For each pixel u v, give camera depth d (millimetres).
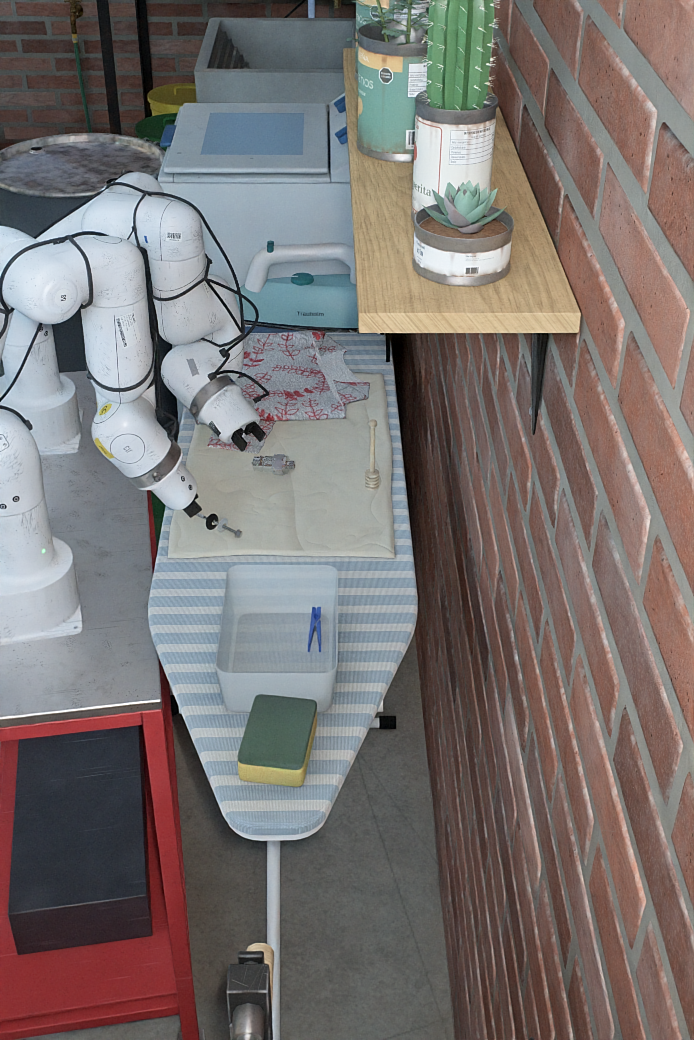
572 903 1024
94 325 1420
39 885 1816
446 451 2072
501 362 1414
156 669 1475
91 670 1473
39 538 1475
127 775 1996
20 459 1399
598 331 914
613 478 869
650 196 765
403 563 1587
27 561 1478
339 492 1716
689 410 690
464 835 1817
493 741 1515
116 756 2030
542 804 1168
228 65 3684
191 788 2396
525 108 1248
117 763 2017
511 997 1362
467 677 1762
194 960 2081
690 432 697
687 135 700
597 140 928
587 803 967
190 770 2434
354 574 1567
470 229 988
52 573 1505
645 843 791
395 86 1210
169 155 2841
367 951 2099
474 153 1064
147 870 1894
